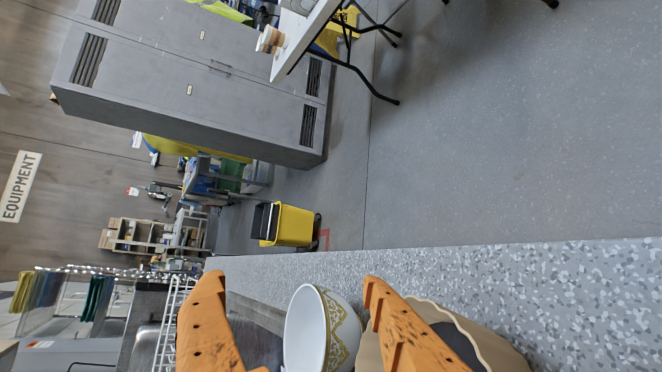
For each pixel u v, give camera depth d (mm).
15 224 6945
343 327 307
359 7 2077
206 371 76
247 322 885
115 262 7602
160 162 8470
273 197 3866
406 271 306
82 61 2045
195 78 2344
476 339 171
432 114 1713
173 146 3116
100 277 2545
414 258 301
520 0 1378
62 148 7586
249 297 724
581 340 177
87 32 2092
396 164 1897
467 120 1496
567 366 180
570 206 1046
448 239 1450
